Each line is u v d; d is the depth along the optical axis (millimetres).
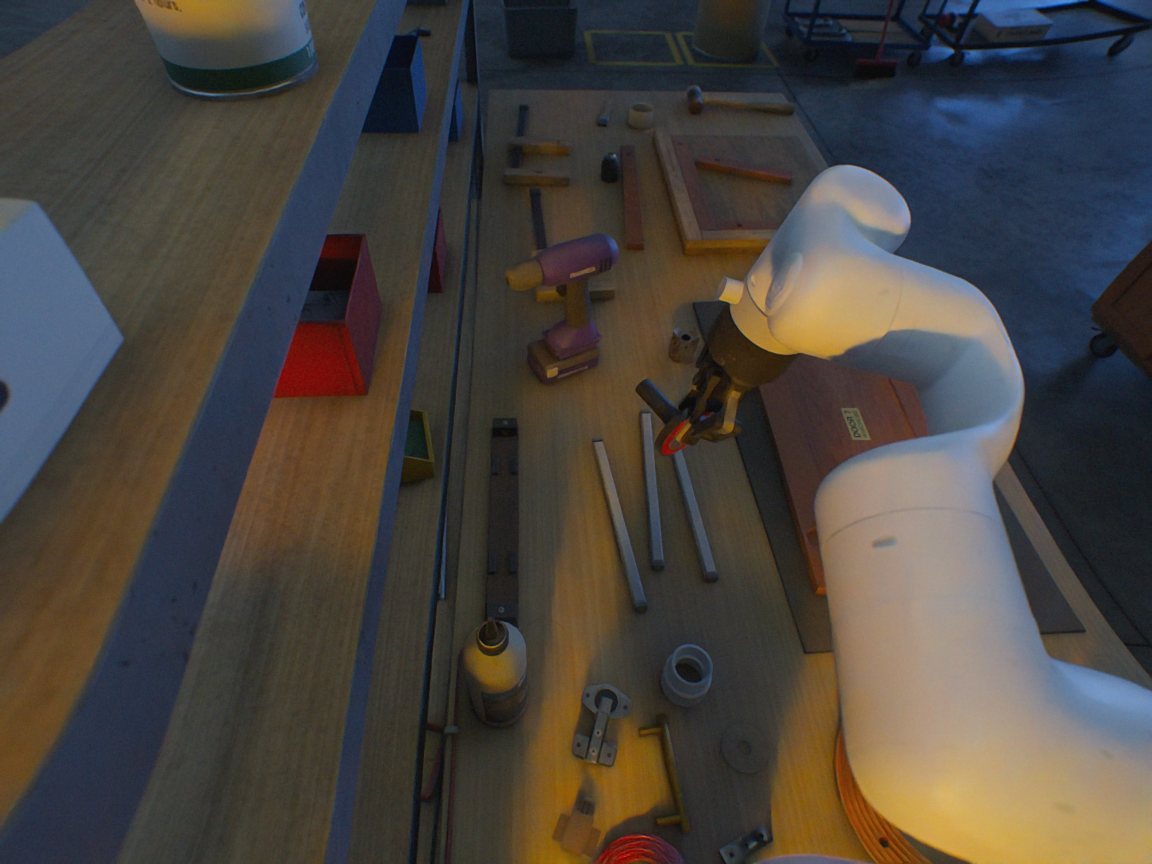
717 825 734
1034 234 3176
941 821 240
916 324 398
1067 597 931
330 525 584
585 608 900
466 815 733
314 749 463
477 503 1006
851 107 4049
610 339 1264
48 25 4419
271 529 579
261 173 400
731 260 1445
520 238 1477
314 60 501
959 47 4442
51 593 218
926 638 262
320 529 581
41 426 251
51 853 193
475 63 1925
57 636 209
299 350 635
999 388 375
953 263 2985
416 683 809
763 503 1017
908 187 3423
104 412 271
